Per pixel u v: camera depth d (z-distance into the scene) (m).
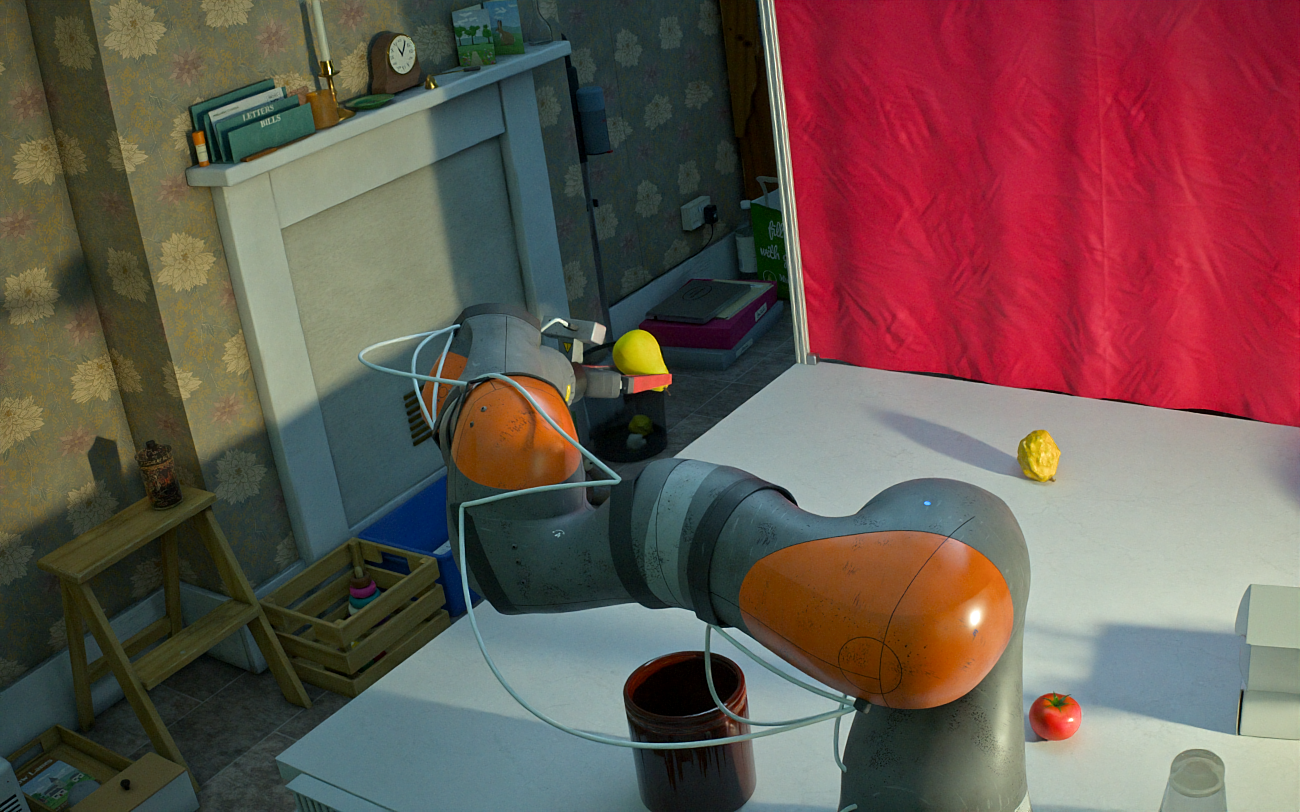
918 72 2.326
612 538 1.313
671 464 1.330
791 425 2.421
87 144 3.035
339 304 3.556
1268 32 1.961
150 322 3.153
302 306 3.455
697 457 2.357
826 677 1.178
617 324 4.966
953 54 2.276
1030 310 2.373
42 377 3.155
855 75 2.383
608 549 1.322
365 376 3.662
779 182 2.525
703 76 5.258
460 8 3.789
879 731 1.285
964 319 2.460
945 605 1.123
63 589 3.046
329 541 3.570
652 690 1.593
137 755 3.187
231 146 3.067
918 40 2.302
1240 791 1.436
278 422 3.386
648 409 4.432
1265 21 1.958
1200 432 2.195
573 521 1.390
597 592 1.351
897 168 2.413
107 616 3.379
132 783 2.910
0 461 3.084
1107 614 1.783
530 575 1.380
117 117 2.950
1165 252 2.188
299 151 3.201
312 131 3.257
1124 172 2.184
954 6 2.240
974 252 2.396
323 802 1.647
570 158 4.264
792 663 1.215
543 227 4.122
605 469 1.335
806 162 2.518
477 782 1.648
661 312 4.929
